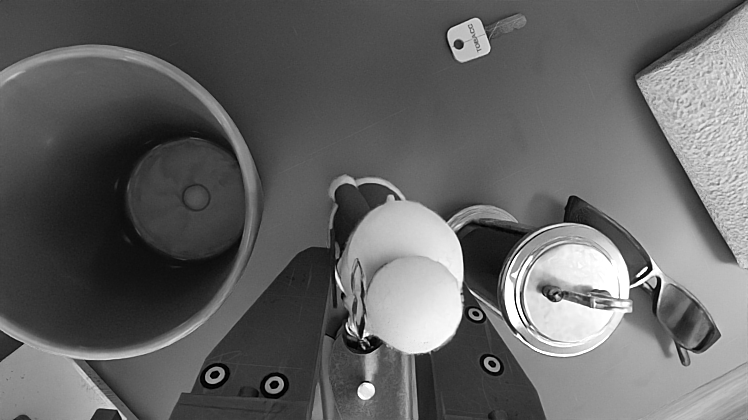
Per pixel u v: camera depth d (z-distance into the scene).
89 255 0.183
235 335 0.128
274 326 0.133
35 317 0.141
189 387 0.235
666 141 0.256
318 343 0.129
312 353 0.126
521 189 0.248
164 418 0.234
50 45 0.218
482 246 0.186
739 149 0.234
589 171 0.252
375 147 0.238
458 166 0.243
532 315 0.146
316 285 0.150
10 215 0.152
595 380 0.259
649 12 0.250
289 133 0.233
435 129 0.241
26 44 0.217
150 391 0.233
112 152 0.198
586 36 0.247
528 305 0.146
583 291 0.148
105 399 0.222
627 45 0.250
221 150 0.222
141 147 0.213
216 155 0.222
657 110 0.245
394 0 0.235
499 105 0.244
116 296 0.172
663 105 0.242
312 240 0.237
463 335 0.140
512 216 0.238
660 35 0.252
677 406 1.269
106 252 0.193
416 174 0.241
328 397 0.231
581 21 0.246
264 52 0.229
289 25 0.230
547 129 0.248
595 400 0.260
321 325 0.135
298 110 0.233
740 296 0.266
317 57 0.232
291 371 0.120
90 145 0.182
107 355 0.137
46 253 0.163
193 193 0.219
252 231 0.140
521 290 0.146
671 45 0.253
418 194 0.242
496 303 0.163
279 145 0.233
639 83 0.245
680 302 0.242
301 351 0.126
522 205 0.249
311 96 0.233
